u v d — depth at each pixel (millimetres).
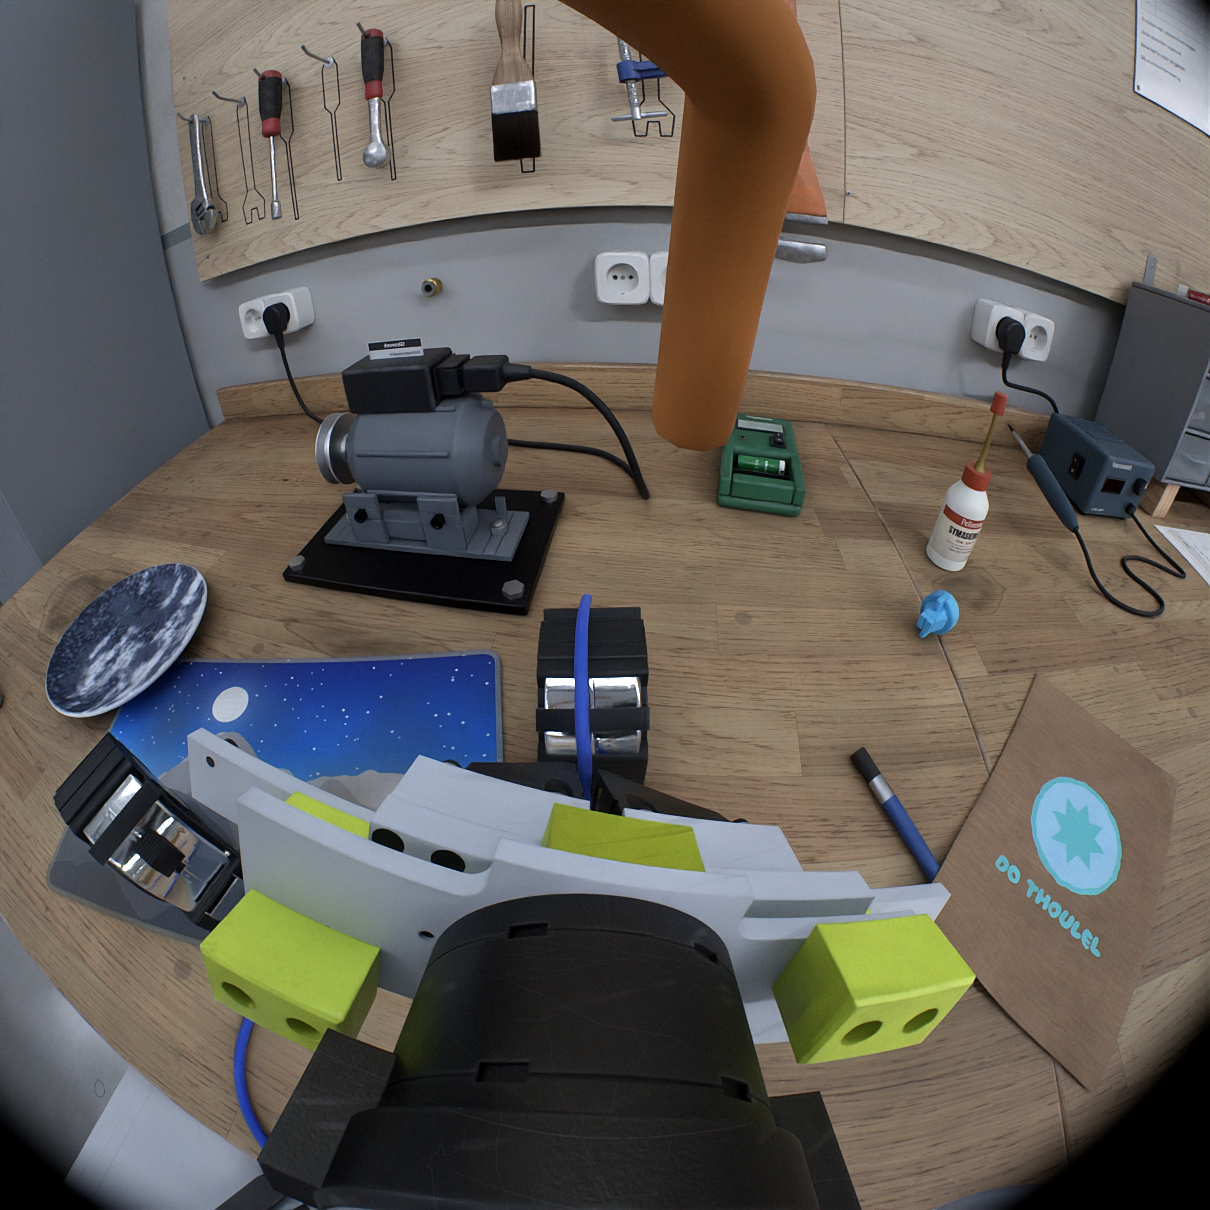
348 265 629
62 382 479
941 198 390
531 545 394
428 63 422
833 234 486
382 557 391
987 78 278
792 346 582
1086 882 111
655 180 476
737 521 419
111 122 414
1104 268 339
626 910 59
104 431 576
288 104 460
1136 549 307
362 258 620
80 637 303
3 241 318
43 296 411
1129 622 237
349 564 385
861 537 386
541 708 189
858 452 516
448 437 353
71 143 363
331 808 86
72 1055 305
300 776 234
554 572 380
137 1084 86
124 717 251
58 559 429
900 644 284
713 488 466
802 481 408
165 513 503
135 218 538
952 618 263
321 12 376
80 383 514
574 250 573
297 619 346
